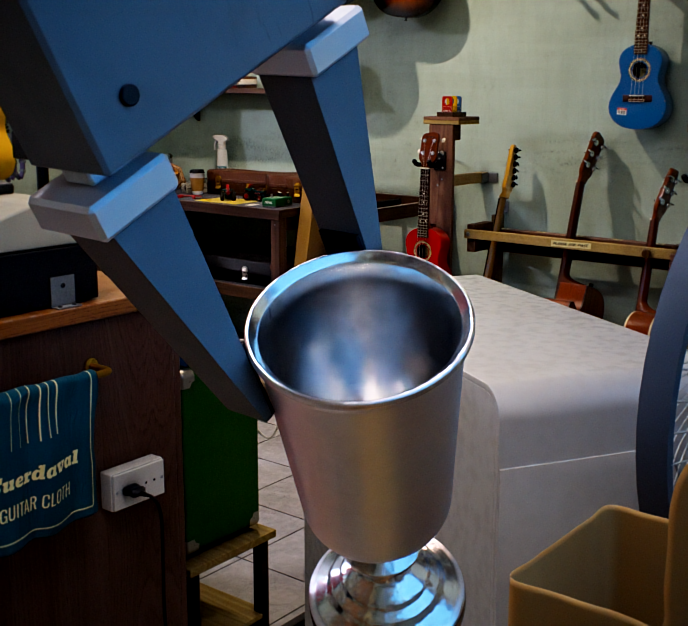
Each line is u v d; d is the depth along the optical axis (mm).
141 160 309
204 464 2168
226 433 2209
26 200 1768
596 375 1444
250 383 361
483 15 3947
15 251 1685
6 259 1661
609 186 3752
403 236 4339
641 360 1515
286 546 2947
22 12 265
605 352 1559
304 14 338
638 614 629
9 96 296
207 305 338
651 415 703
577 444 1418
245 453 2265
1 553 1631
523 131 3924
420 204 3761
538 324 1740
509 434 1375
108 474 1845
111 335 1838
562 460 1414
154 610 2011
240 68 321
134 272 319
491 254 3863
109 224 298
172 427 1985
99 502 1867
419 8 3957
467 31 4000
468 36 4000
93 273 1801
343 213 391
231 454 2230
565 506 1427
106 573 1902
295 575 2773
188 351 353
